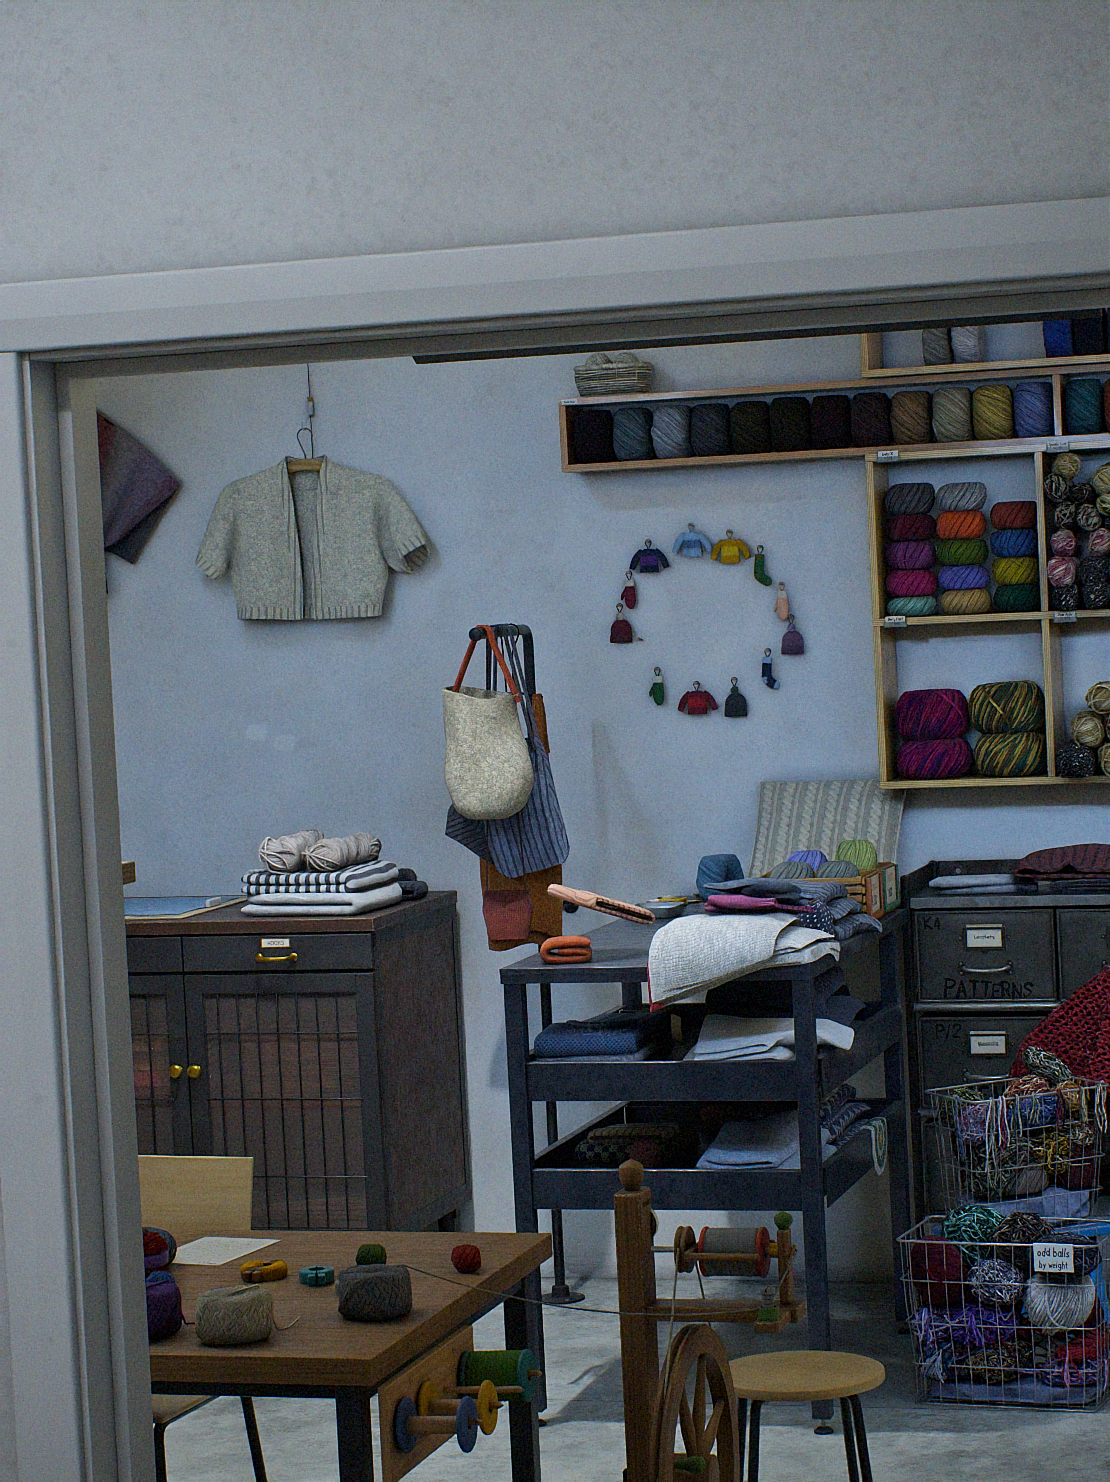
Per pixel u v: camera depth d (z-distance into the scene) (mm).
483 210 2442
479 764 8172
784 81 2374
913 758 8395
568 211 2424
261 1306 4992
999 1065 8166
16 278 2550
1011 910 8133
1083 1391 7273
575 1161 7759
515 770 8166
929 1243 7393
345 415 8960
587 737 8826
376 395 8931
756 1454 5787
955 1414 7313
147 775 9187
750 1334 8167
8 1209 2585
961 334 8306
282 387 9005
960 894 8241
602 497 8773
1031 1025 8139
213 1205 6151
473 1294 5310
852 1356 5966
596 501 8778
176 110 2505
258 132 2487
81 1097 2597
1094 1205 8524
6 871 2568
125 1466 2635
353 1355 4883
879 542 8415
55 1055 2571
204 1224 6152
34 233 2543
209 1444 7372
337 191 2473
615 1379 7781
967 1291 7557
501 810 8188
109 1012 2622
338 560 8912
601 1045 7375
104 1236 2628
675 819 8772
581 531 8795
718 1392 5575
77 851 2605
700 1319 5367
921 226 2339
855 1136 7577
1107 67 2310
